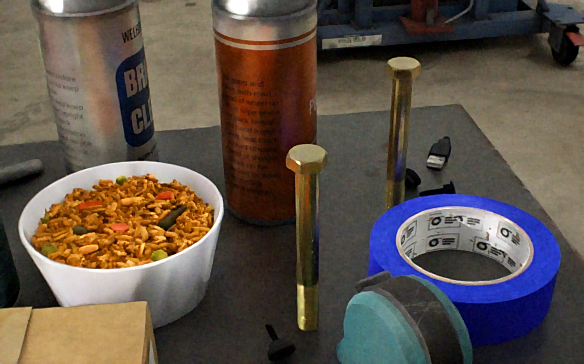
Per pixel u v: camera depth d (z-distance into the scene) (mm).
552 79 2695
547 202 2089
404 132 541
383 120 716
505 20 2826
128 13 520
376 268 497
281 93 523
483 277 534
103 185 533
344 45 2767
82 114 542
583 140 2354
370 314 415
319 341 485
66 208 510
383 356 417
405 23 2758
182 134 699
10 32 3086
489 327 472
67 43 513
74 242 488
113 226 491
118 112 546
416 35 2793
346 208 602
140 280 458
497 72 2745
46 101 2599
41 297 522
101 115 543
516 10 3047
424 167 650
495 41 2966
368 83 2684
